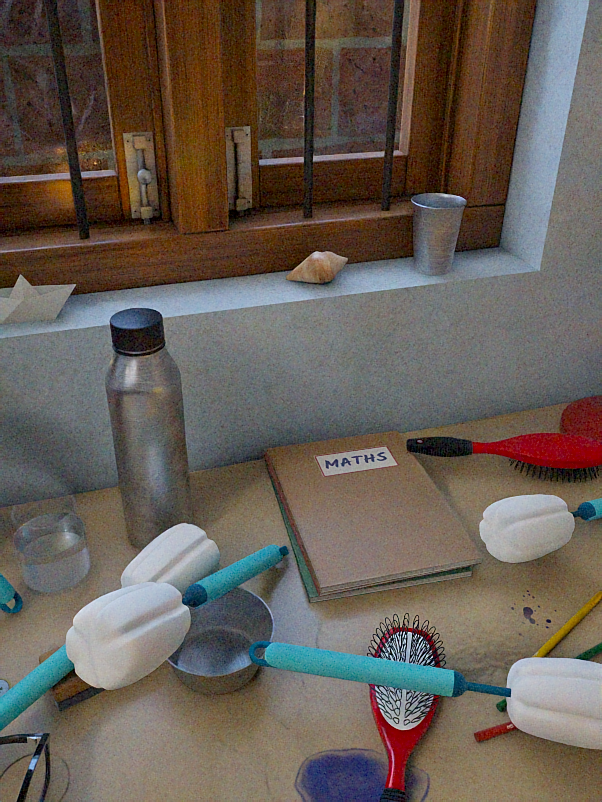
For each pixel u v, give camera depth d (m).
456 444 0.897
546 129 0.890
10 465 0.840
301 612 0.713
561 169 0.882
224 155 0.836
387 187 0.941
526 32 0.879
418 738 0.587
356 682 0.645
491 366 1.000
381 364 0.938
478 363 0.990
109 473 0.888
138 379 0.679
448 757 0.585
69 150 0.800
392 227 0.950
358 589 0.729
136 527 0.768
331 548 0.755
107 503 0.851
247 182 0.929
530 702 0.562
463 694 0.635
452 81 0.939
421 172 1.002
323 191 0.970
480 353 0.982
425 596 0.732
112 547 0.788
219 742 0.594
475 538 0.806
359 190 0.986
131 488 0.741
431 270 0.923
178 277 0.890
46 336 0.779
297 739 0.597
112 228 0.884
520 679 0.573
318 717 0.615
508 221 0.994
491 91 0.902
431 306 0.919
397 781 0.553
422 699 0.614
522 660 0.589
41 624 0.696
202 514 0.836
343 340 0.902
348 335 0.901
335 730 0.605
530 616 0.711
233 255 0.899
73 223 0.888
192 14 0.755
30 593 0.730
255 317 0.847
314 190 0.965
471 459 0.933
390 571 0.728
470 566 0.769
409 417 0.997
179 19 0.754
